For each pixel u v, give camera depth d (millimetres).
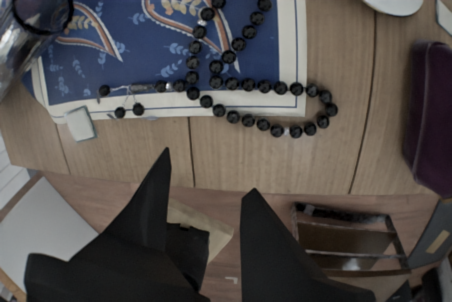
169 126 231
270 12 172
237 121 209
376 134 203
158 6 180
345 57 178
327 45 176
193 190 1259
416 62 150
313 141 217
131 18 187
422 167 160
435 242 1224
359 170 223
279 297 94
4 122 266
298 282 91
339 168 226
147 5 180
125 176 268
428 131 147
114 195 1372
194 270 223
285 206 1226
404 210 1139
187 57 191
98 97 221
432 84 130
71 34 198
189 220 261
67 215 1448
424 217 1142
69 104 235
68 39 200
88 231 1528
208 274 1598
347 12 159
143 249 53
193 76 195
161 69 206
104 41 199
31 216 1199
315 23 170
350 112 199
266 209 118
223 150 235
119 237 54
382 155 211
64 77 221
